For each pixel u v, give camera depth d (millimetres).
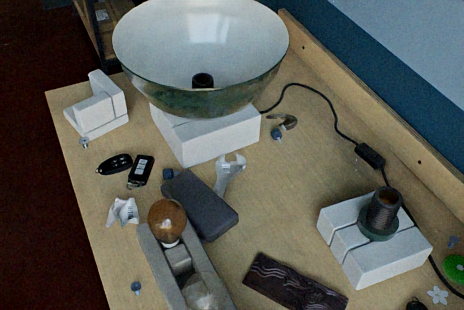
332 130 958
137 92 1032
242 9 890
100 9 2410
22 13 2974
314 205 821
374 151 888
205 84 846
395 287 713
